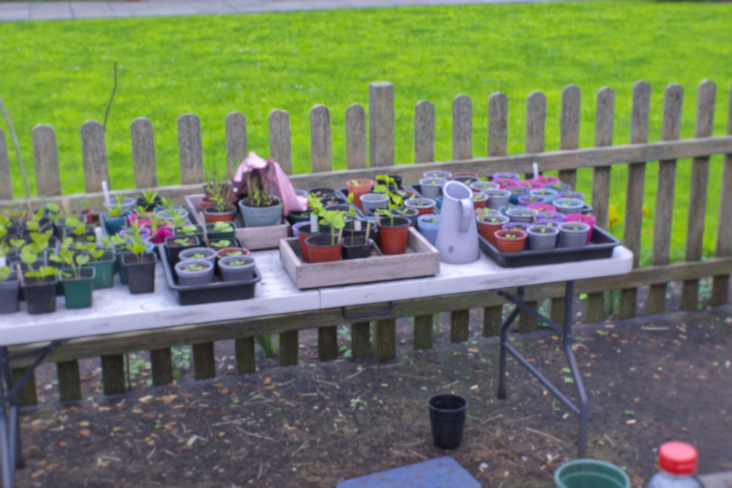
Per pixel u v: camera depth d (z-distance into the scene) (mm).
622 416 3706
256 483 3303
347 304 2801
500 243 2925
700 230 4462
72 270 2706
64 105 9257
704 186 4405
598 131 4176
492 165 4030
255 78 10325
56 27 14487
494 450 3483
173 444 3542
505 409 3761
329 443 3540
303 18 15205
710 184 6585
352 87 9806
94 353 3756
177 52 12328
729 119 4354
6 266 2763
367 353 4139
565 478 1576
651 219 5864
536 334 4394
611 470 1572
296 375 4039
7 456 2796
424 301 4107
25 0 17932
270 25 14416
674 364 4108
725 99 9064
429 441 3548
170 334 3824
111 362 3826
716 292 4582
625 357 4172
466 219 2900
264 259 3020
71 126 8400
